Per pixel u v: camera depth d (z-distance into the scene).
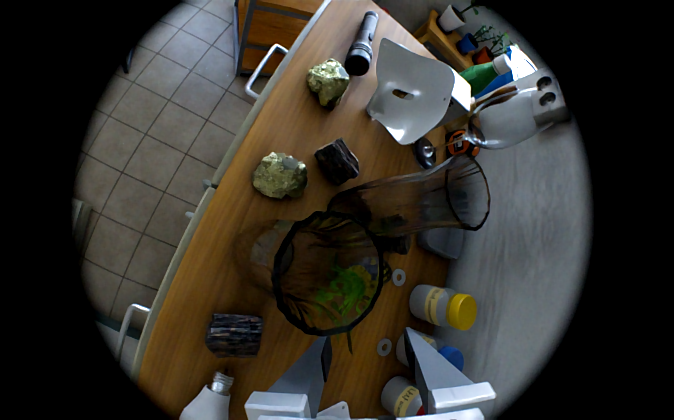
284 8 0.784
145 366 0.222
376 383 0.359
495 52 1.433
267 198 0.311
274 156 0.281
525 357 0.282
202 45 1.065
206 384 0.251
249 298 0.287
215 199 0.281
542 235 0.337
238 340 0.234
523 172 0.408
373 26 0.401
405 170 0.435
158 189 0.935
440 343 0.412
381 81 0.383
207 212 0.275
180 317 0.249
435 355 0.130
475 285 0.405
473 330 0.371
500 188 0.440
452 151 0.482
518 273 0.348
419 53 0.504
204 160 1.035
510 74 0.782
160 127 0.956
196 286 0.261
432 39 1.422
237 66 1.067
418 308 0.383
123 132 0.880
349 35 0.410
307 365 0.137
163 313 0.241
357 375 0.345
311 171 0.345
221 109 1.089
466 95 0.365
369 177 0.394
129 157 0.888
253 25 0.937
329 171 0.333
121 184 0.866
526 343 0.291
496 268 0.384
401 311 0.397
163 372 0.231
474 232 0.454
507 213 0.407
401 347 0.371
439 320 0.385
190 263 0.261
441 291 0.363
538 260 0.328
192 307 0.256
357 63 0.375
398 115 0.390
